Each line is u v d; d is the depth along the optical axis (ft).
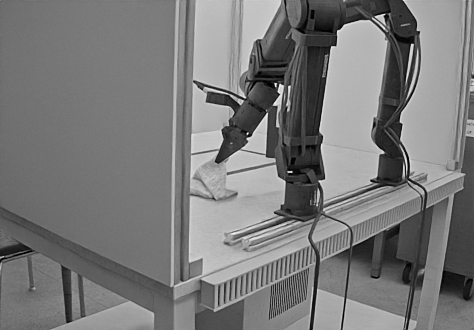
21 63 3.218
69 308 6.877
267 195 4.209
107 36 2.643
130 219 2.710
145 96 2.518
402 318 5.974
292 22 3.195
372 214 3.850
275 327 5.604
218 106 7.050
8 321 7.066
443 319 7.553
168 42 2.376
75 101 2.886
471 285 8.047
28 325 7.014
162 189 2.526
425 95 5.560
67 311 6.882
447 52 5.335
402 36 4.080
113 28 2.606
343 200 4.027
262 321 5.409
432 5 5.357
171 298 2.625
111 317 5.821
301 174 3.533
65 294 6.827
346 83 6.148
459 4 5.170
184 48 2.428
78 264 3.182
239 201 4.027
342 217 3.731
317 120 3.375
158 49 2.422
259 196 4.174
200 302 2.812
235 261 2.928
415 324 5.832
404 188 4.480
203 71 6.749
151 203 2.590
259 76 3.988
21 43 3.193
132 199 2.678
